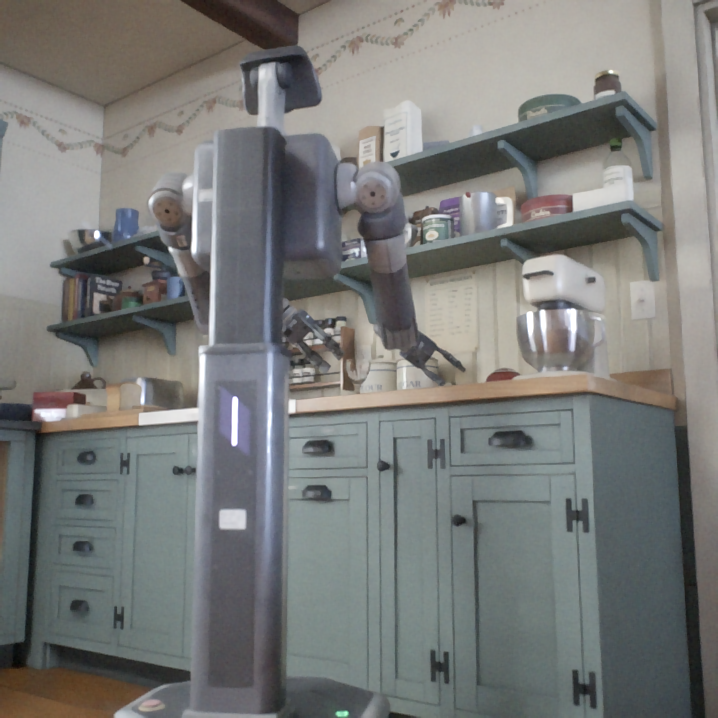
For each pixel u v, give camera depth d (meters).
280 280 1.577
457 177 2.834
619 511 1.946
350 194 1.724
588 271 2.247
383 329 1.868
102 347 4.068
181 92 3.920
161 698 1.596
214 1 3.148
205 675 1.431
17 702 2.587
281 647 1.459
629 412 2.059
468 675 1.972
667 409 2.284
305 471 2.365
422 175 2.815
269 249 1.550
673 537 2.230
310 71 1.832
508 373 2.401
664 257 2.405
